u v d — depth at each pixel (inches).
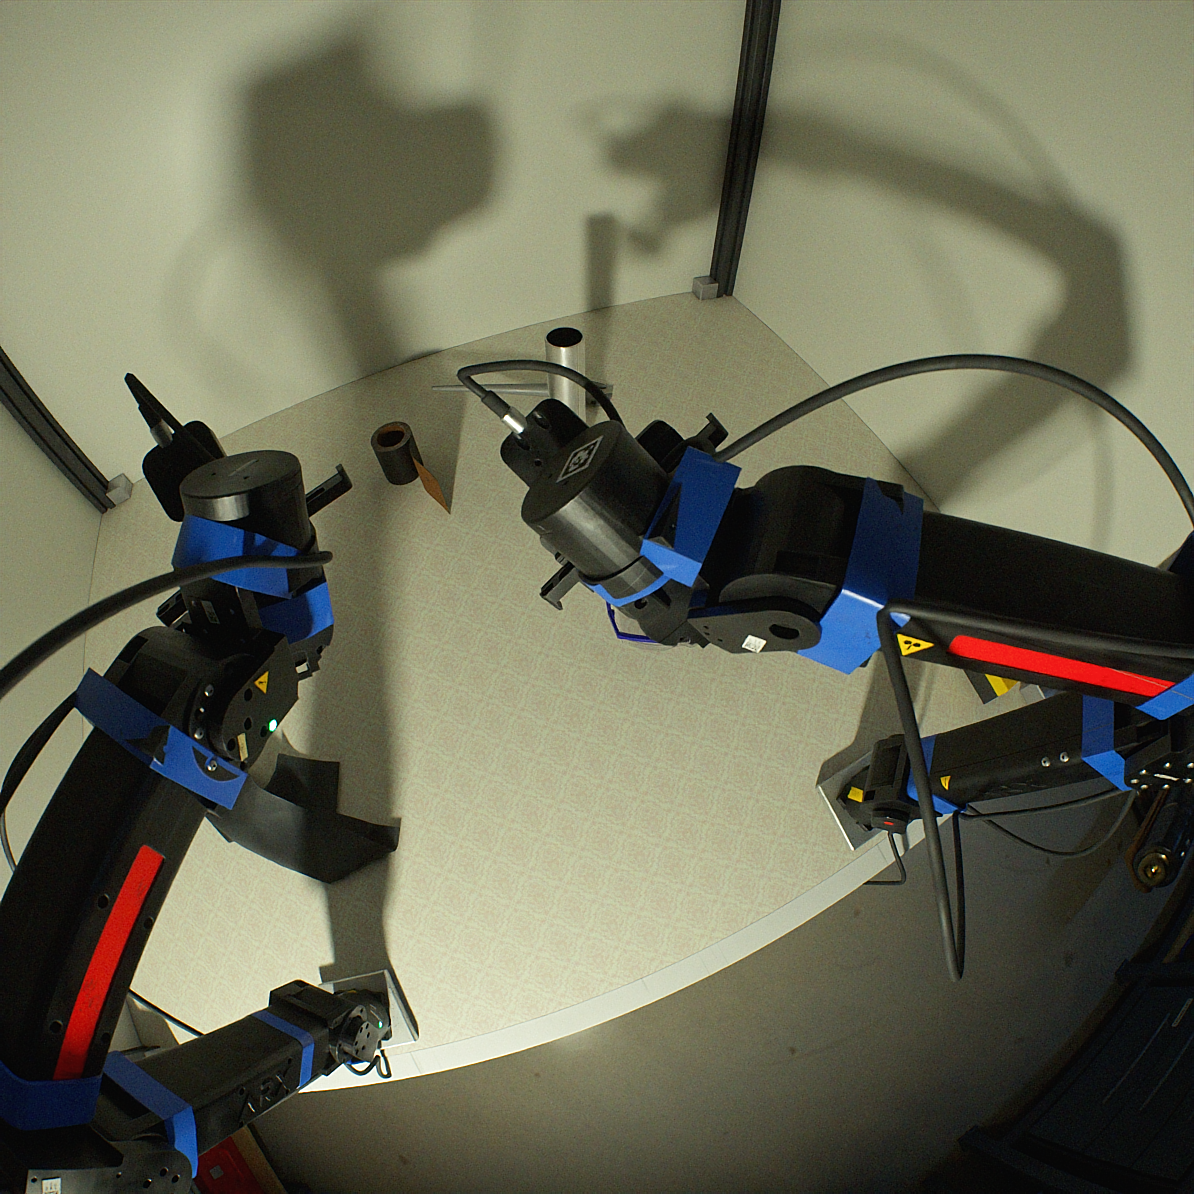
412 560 25.90
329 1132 29.31
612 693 22.61
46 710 17.59
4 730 13.91
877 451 30.14
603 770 20.93
